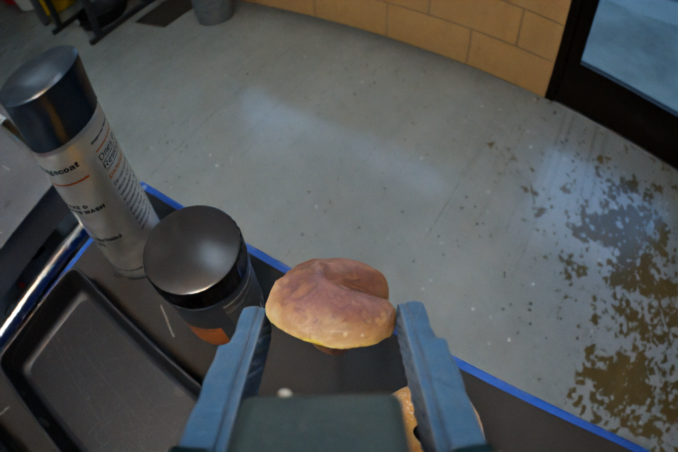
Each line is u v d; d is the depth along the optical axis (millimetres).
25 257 522
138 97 1924
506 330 1286
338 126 1742
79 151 278
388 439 74
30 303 463
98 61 2158
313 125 1750
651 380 1146
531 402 346
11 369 341
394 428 77
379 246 1455
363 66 1943
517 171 1602
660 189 1550
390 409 82
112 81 2024
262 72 1950
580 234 1450
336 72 1925
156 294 409
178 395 354
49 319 379
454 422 120
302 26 2150
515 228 1472
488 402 346
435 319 1317
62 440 309
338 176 1609
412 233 1476
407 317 185
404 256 1432
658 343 1210
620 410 1110
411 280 1388
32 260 857
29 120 235
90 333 384
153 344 346
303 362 372
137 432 335
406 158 1644
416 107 1789
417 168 1618
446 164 1625
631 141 1688
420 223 1495
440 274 1394
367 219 1510
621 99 1563
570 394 1161
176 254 308
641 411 1097
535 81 1790
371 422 79
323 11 2140
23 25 2641
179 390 357
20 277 791
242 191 1591
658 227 1451
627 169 1606
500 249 1432
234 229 317
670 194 1535
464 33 1814
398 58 1972
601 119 1709
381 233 1480
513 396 347
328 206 1543
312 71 1935
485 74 1908
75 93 251
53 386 353
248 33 2143
